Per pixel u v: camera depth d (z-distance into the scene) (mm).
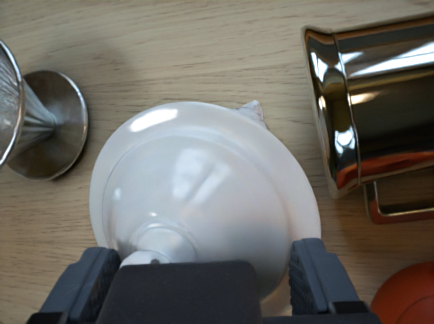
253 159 174
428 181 302
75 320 128
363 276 312
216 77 355
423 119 222
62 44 405
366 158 235
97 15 394
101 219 210
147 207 168
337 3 327
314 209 176
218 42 356
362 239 314
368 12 320
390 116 223
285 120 335
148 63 375
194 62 362
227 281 91
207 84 357
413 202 296
